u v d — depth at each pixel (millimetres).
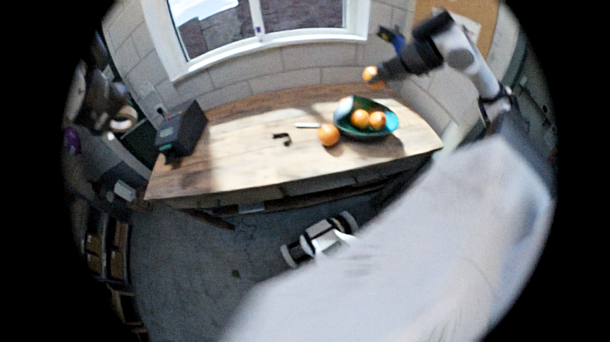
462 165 62
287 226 1153
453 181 58
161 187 405
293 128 538
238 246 1040
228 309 663
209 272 859
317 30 586
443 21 92
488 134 101
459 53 106
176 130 410
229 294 760
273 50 556
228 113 643
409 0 315
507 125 54
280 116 588
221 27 2256
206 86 601
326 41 543
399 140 482
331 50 601
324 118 564
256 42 583
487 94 139
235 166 451
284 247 908
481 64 103
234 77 617
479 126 324
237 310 672
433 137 487
